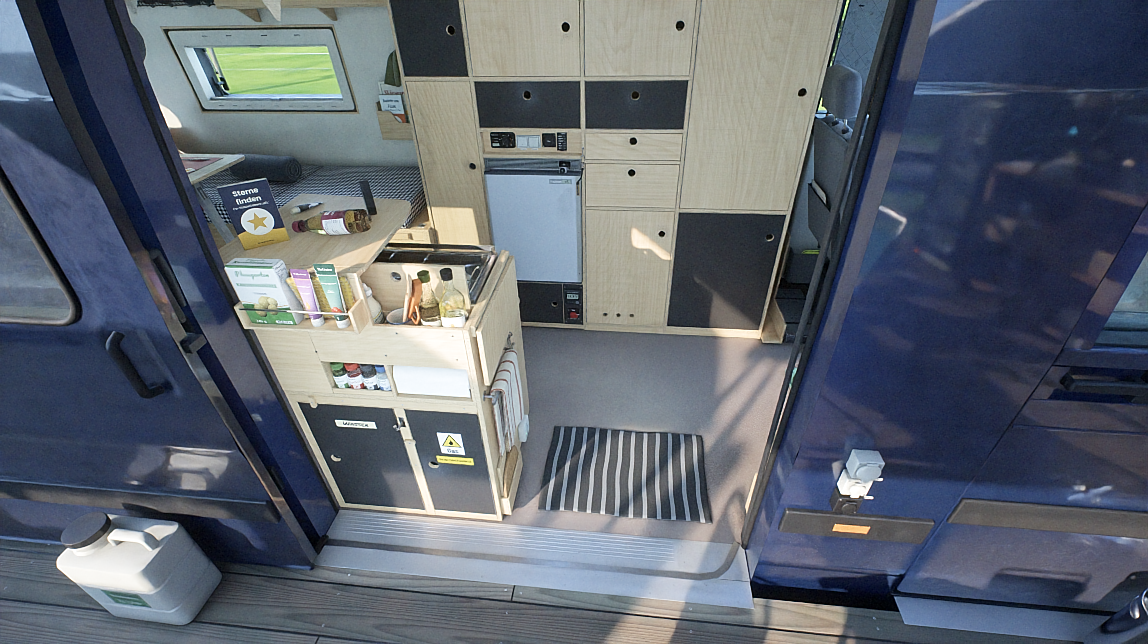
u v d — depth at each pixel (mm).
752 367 2422
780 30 1815
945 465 1186
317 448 1645
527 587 1583
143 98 1024
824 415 1143
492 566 1639
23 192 933
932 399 1082
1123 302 996
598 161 2162
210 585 1570
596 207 2284
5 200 1077
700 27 1836
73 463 1404
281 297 1228
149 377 1170
